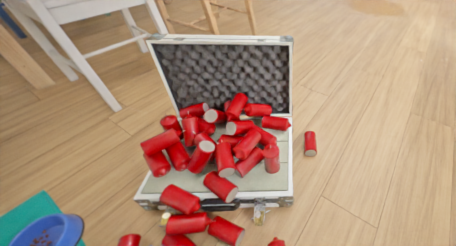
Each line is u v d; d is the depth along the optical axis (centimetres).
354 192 72.3
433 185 75.1
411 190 73.5
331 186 73.6
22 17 90.1
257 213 62.5
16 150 80.0
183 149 67.2
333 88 114.7
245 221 64.4
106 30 157.7
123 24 166.5
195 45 68.6
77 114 94.5
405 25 184.4
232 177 65.1
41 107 97.0
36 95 102.8
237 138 70.0
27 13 78.8
